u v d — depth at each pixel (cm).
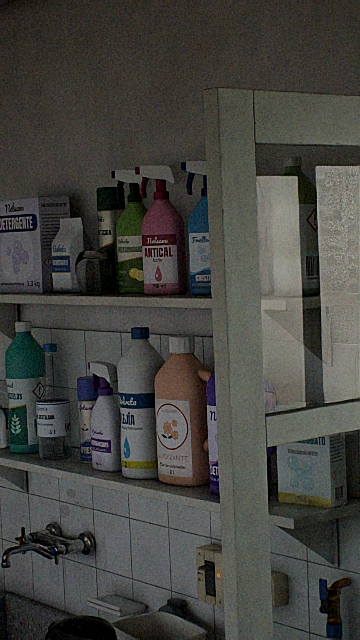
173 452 260.3
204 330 273.4
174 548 286.6
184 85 272.2
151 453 268.7
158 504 290.0
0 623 340.3
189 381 257.1
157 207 259.8
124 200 282.9
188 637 260.6
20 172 325.9
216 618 276.8
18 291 304.4
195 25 267.9
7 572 345.8
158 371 263.4
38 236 296.5
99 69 295.8
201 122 268.8
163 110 278.5
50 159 314.6
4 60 327.8
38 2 313.5
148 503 293.0
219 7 261.5
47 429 297.6
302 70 244.3
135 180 271.4
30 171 322.1
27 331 309.3
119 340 296.8
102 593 310.6
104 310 301.6
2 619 340.6
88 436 291.2
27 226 299.5
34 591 335.5
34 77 317.4
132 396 268.0
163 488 258.7
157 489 257.9
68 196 301.5
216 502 243.0
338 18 235.9
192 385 257.1
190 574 282.8
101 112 296.4
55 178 313.5
